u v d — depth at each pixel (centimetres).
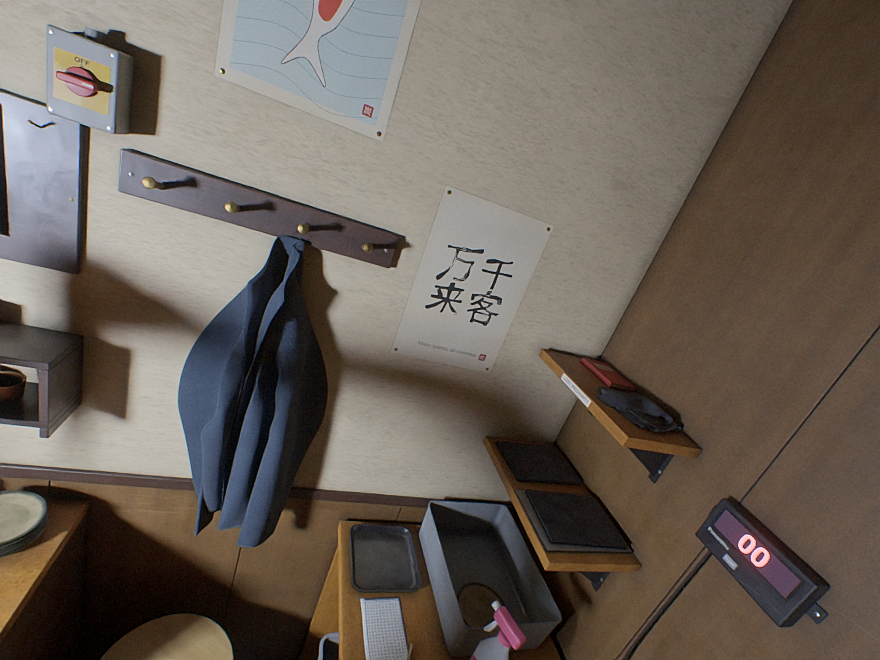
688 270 104.7
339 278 97.6
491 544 141.0
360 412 115.5
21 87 70.4
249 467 100.9
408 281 102.0
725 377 90.2
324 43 77.4
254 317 88.4
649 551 98.1
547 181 99.2
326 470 121.6
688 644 85.6
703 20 91.6
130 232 83.5
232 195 83.3
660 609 89.6
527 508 102.1
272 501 107.5
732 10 92.1
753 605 76.5
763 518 77.9
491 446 123.0
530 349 119.8
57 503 103.6
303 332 95.5
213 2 71.4
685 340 101.2
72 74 66.1
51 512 101.2
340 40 77.8
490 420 128.1
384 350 108.8
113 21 69.5
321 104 81.5
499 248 103.7
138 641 111.0
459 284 105.4
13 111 70.5
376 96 83.1
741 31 94.6
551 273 110.5
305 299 97.9
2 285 82.3
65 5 67.4
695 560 87.9
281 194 86.9
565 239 107.1
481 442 131.2
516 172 96.5
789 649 70.3
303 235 88.1
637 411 95.5
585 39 87.7
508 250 104.5
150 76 73.7
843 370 71.7
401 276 101.0
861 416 68.1
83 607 122.5
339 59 79.1
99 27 69.5
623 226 109.4
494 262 105.1
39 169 74.7
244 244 89.5
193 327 94.6
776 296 84.1
